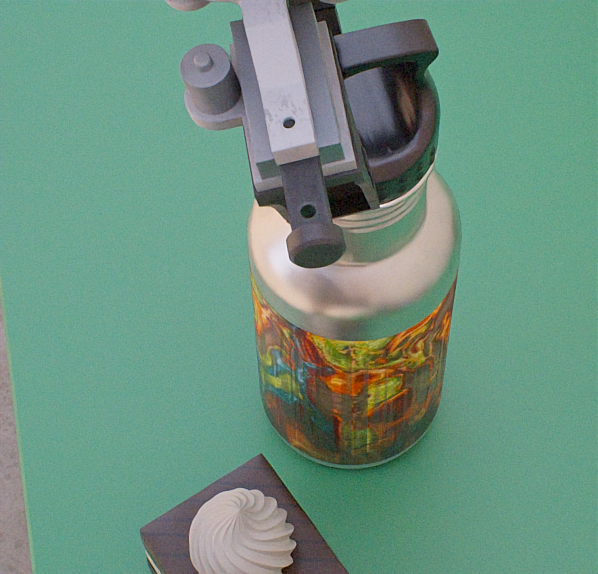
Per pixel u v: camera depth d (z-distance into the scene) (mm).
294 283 535
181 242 699
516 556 634
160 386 668
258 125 393
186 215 705
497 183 711
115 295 688
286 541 582
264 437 658
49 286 690
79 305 686
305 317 542
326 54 407
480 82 735
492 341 676
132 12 754
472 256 695
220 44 746
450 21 750
